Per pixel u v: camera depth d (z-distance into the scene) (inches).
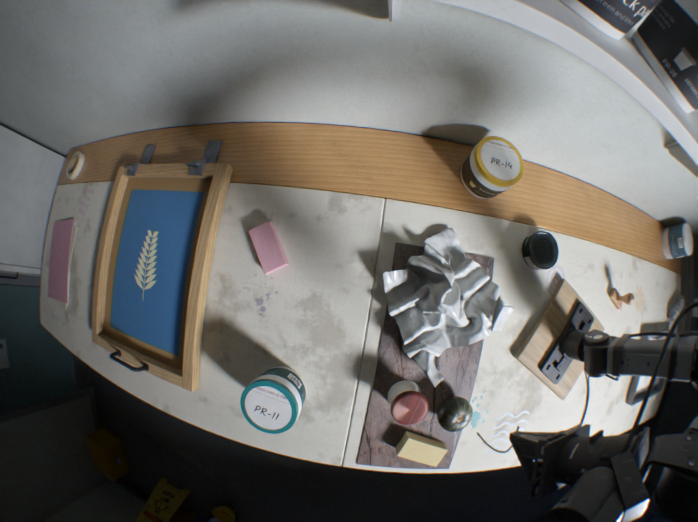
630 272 17.96
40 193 22.40
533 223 19.35
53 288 21.72
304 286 19.94
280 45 12.54
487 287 18.19
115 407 53.54
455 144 20.45
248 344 19.72
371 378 18.92
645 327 16.98
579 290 18.40
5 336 21.69
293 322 19.70
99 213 22.22
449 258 18.99
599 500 2.59
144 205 21.49
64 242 22.18
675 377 5.05
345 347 19.29
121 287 20.80
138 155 22.55
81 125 18.95
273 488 49.21
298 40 12.11
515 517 42.69
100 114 17.86
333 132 21.16
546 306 18.37
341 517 47.28
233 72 15.05
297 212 20.57
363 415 18.63
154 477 50.46
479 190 18.42
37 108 11.41
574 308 17.65
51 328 21.49
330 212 20.41
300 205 20.61
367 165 20.66
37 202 22.08
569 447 6.46
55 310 21.65
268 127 21.62
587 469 4.70
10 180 14.48
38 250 23.80
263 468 50.01
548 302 18.42
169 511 38.43
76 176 23.35
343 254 20.01
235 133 21.80
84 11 4.52
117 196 20.98
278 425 15.30
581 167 17.60
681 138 2.75
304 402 19.00
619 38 2.56
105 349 19.12
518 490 44.51
